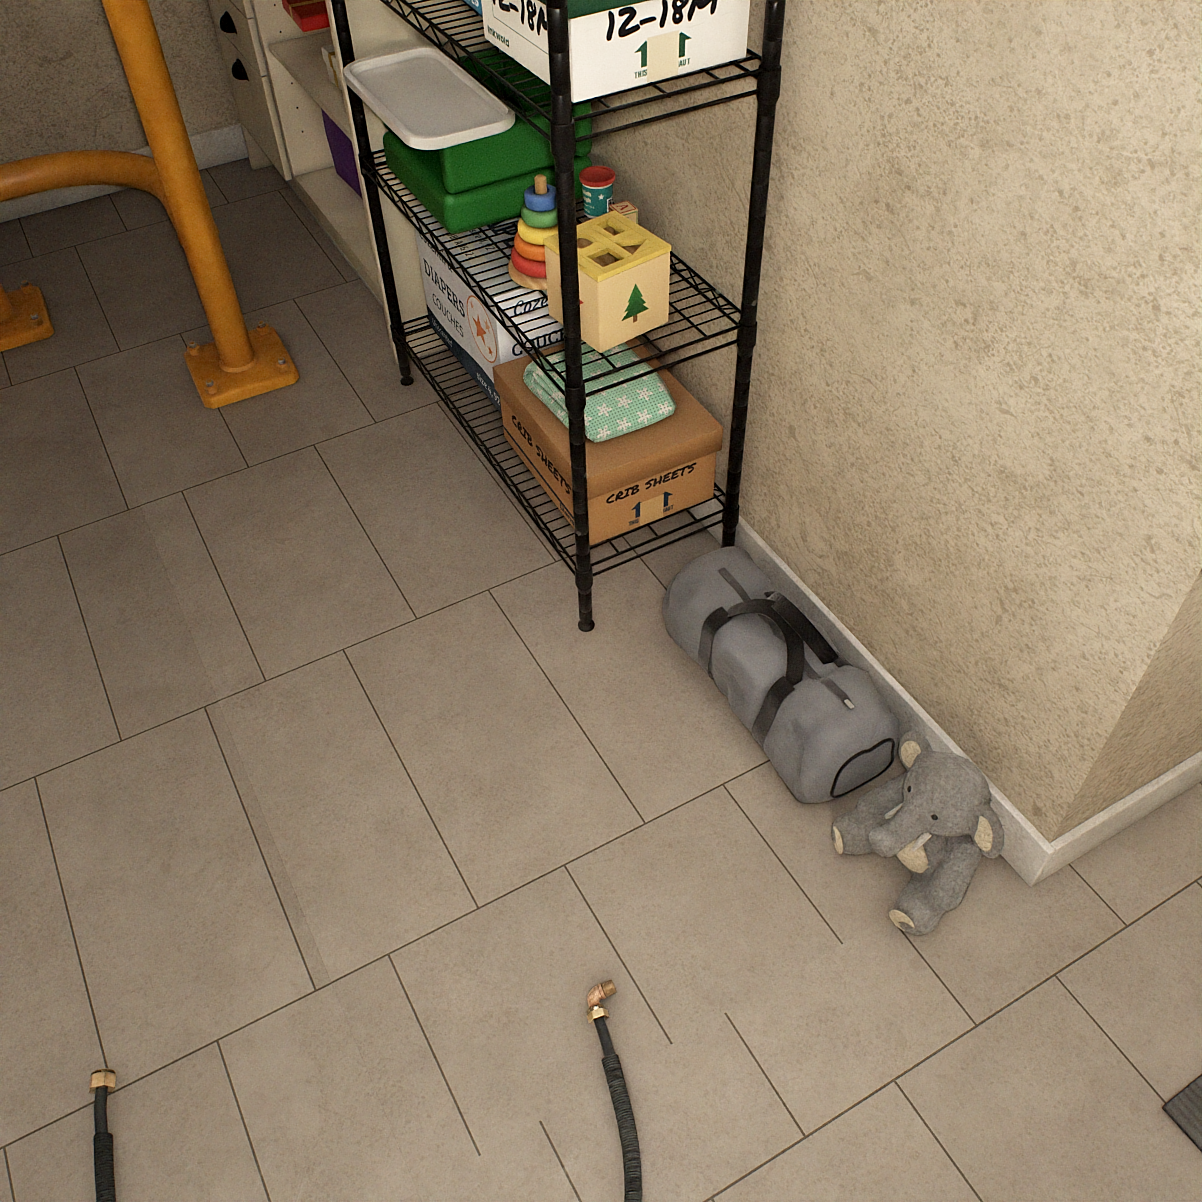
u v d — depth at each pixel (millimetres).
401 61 2026
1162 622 1263
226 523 2283
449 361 2650
